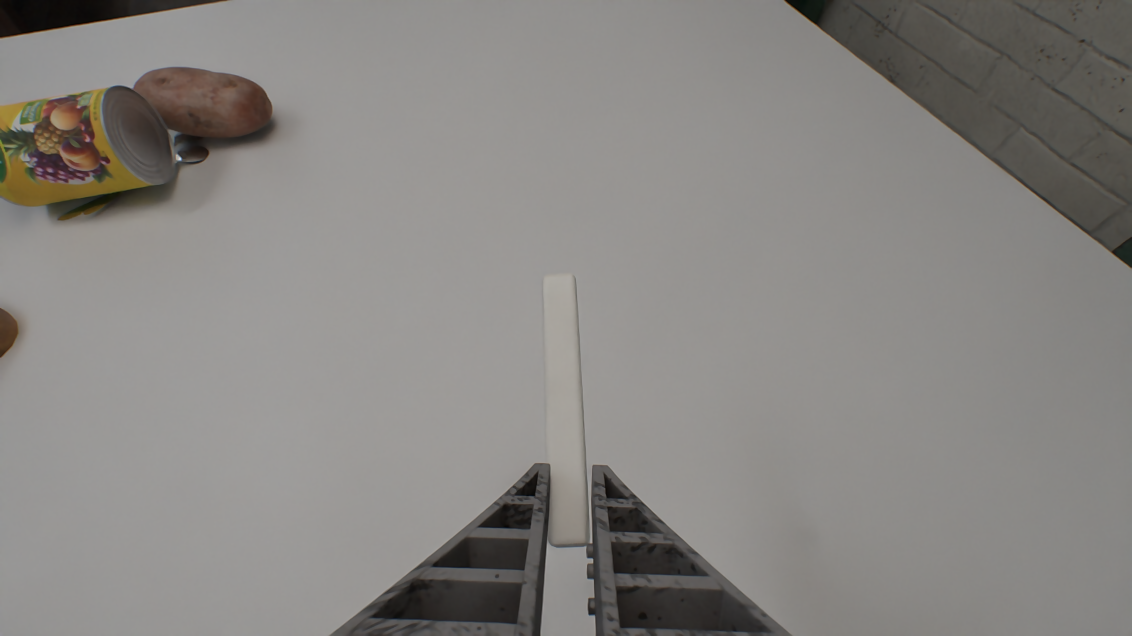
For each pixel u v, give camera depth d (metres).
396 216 0.442
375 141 0.495
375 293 0.398
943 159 0.498
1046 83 0.911
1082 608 0.290
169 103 0.444
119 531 0.301
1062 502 0.321
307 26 0.605
